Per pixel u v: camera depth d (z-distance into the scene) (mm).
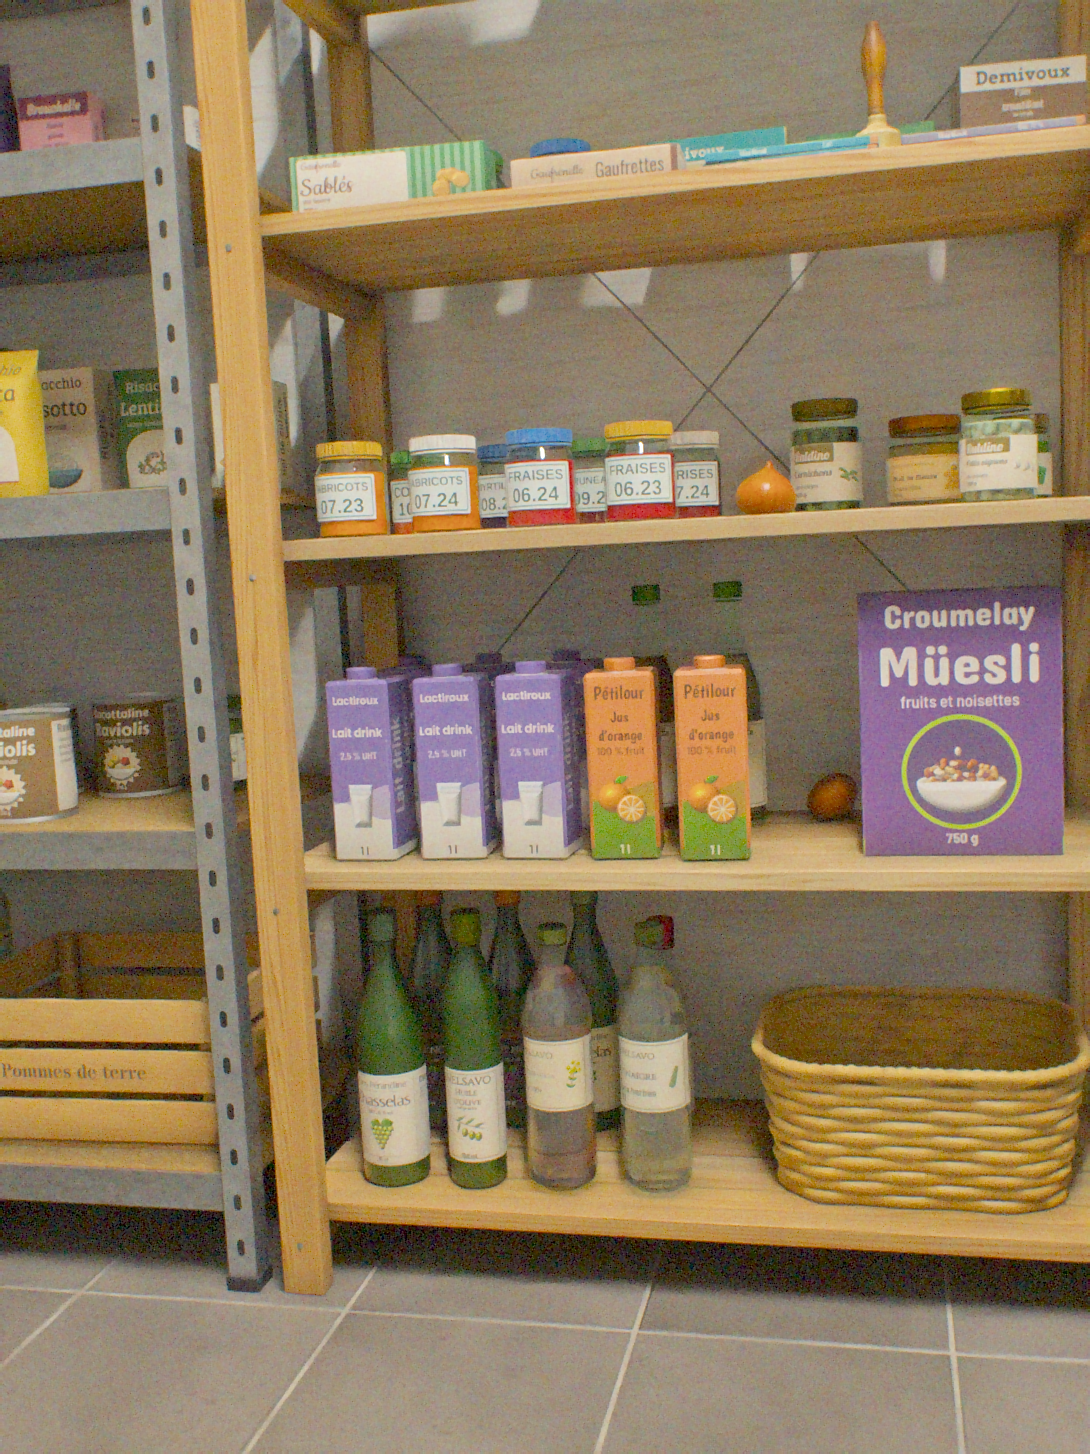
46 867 1535
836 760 1756
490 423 1799
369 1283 1546
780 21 1669
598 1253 1588
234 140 1394
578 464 1781
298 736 1905
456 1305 1491
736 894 1802
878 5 1644
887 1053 1691
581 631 1805
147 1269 1603
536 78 1737
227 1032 1510
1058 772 1390
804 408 1551
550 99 1736
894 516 1331
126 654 1946
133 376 1735
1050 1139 1419
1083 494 1608
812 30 1662
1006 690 1391
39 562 1957
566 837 1489
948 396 1678
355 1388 1348
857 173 1305
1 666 1989
